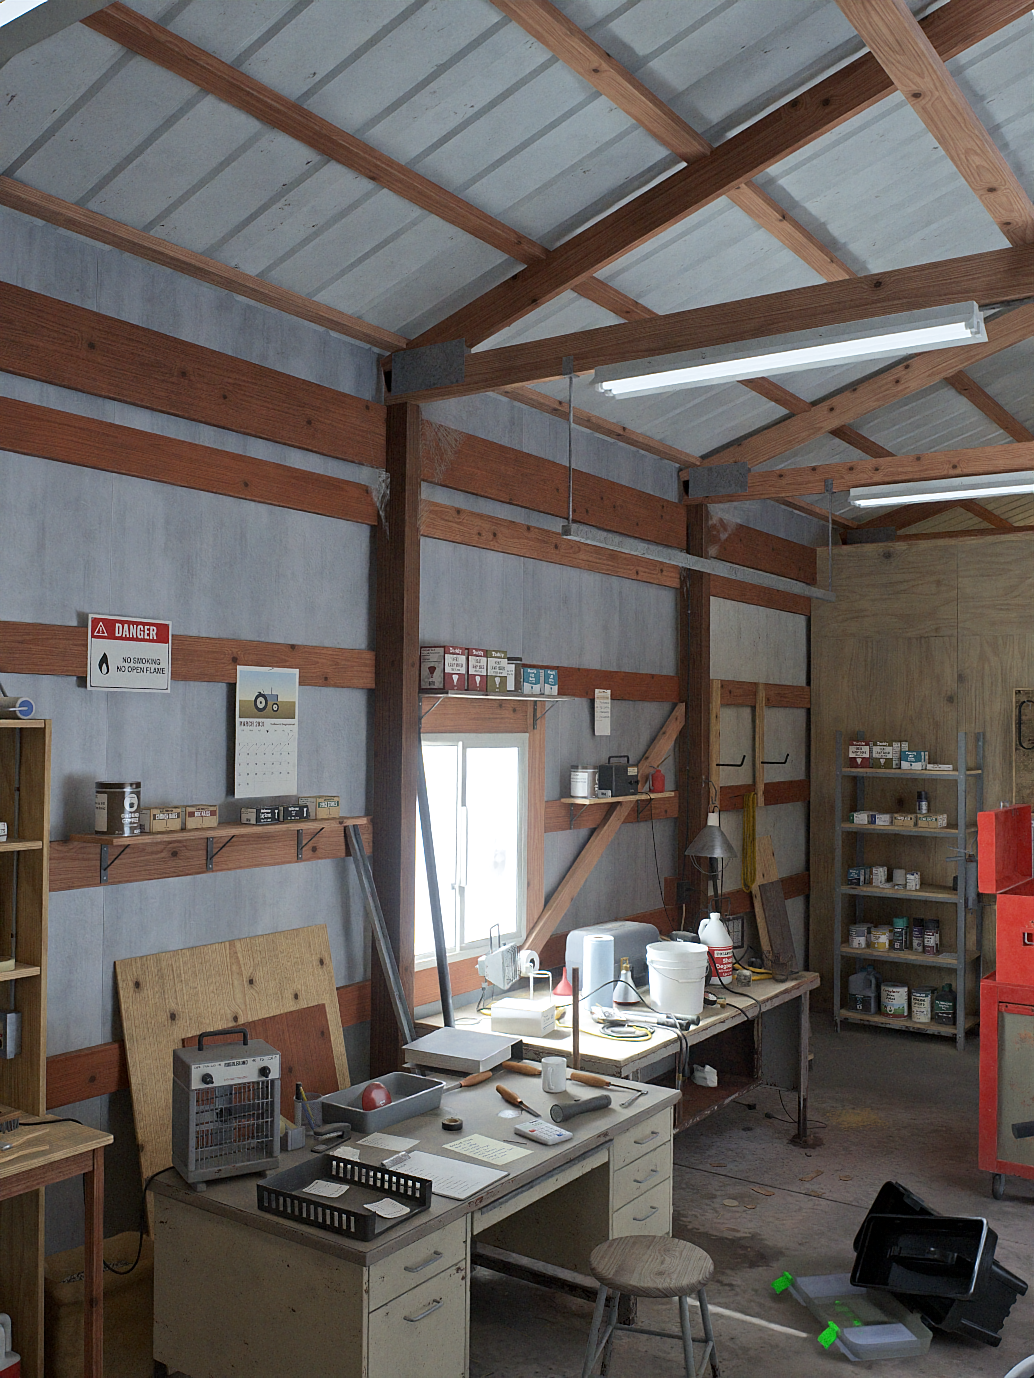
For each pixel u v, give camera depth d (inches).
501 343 190.00
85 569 140.32
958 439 291.13
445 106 133.83
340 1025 169.44
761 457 249.76
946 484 227.06
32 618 134.63
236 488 157.29
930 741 300.68
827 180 167.54
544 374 164.72
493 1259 159.74
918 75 96.20
